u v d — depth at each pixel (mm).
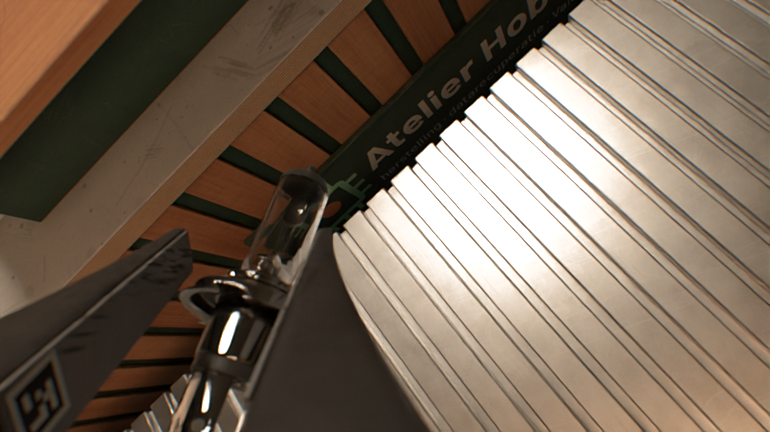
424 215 502
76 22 344
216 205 621
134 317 125
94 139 505
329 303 109
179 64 502
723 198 422
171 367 840
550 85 484
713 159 420
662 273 416
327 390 80
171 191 503
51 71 350
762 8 431
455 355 462
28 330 98
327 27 471
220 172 572
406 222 507
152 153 501
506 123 491
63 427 97
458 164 513
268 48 476
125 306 120
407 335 482
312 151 646
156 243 145
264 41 479
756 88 420
